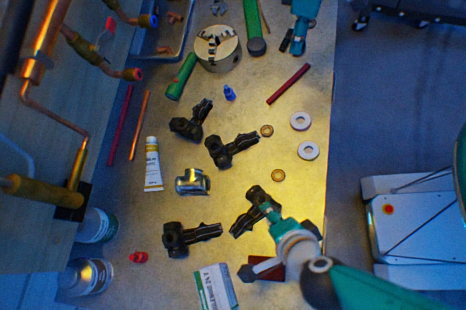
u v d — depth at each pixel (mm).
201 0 993
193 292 717
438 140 1573
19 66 499
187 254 747
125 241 790
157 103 903
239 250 725
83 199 587
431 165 1543
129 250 781
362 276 360
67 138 606
